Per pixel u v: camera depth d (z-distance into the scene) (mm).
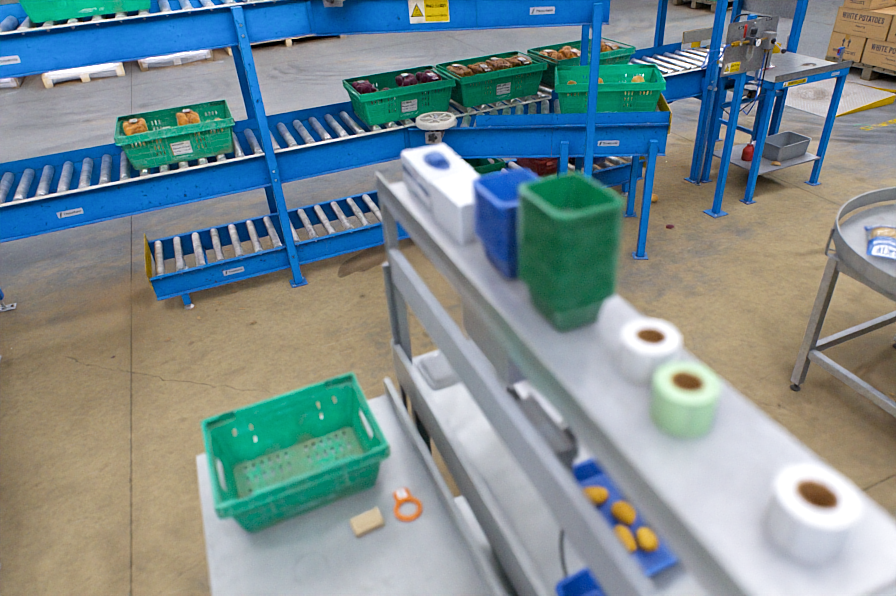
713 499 743
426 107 3839
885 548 678
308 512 1517
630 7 10784
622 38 8911
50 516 2551
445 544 1422
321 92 7527
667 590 1239
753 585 653
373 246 4059
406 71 4042
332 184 5200
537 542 1344
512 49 8759
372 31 3247
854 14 6330
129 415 3022
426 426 1676
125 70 9120
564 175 1009
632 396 895
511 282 1162
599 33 3052
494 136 3708
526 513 1407
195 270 3705
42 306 3891
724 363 3075
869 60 6317
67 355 3453
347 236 3987
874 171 4781
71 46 2942
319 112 4003
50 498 2629
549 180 1002
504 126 3655
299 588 1355
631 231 4232
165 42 3082
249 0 3146
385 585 1348
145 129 3464
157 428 2937
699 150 4691
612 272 974
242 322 3616
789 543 669
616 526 1326
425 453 1571
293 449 1678
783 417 2758
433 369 1837
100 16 2995
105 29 2961
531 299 1074
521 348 974
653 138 3603
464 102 3934
